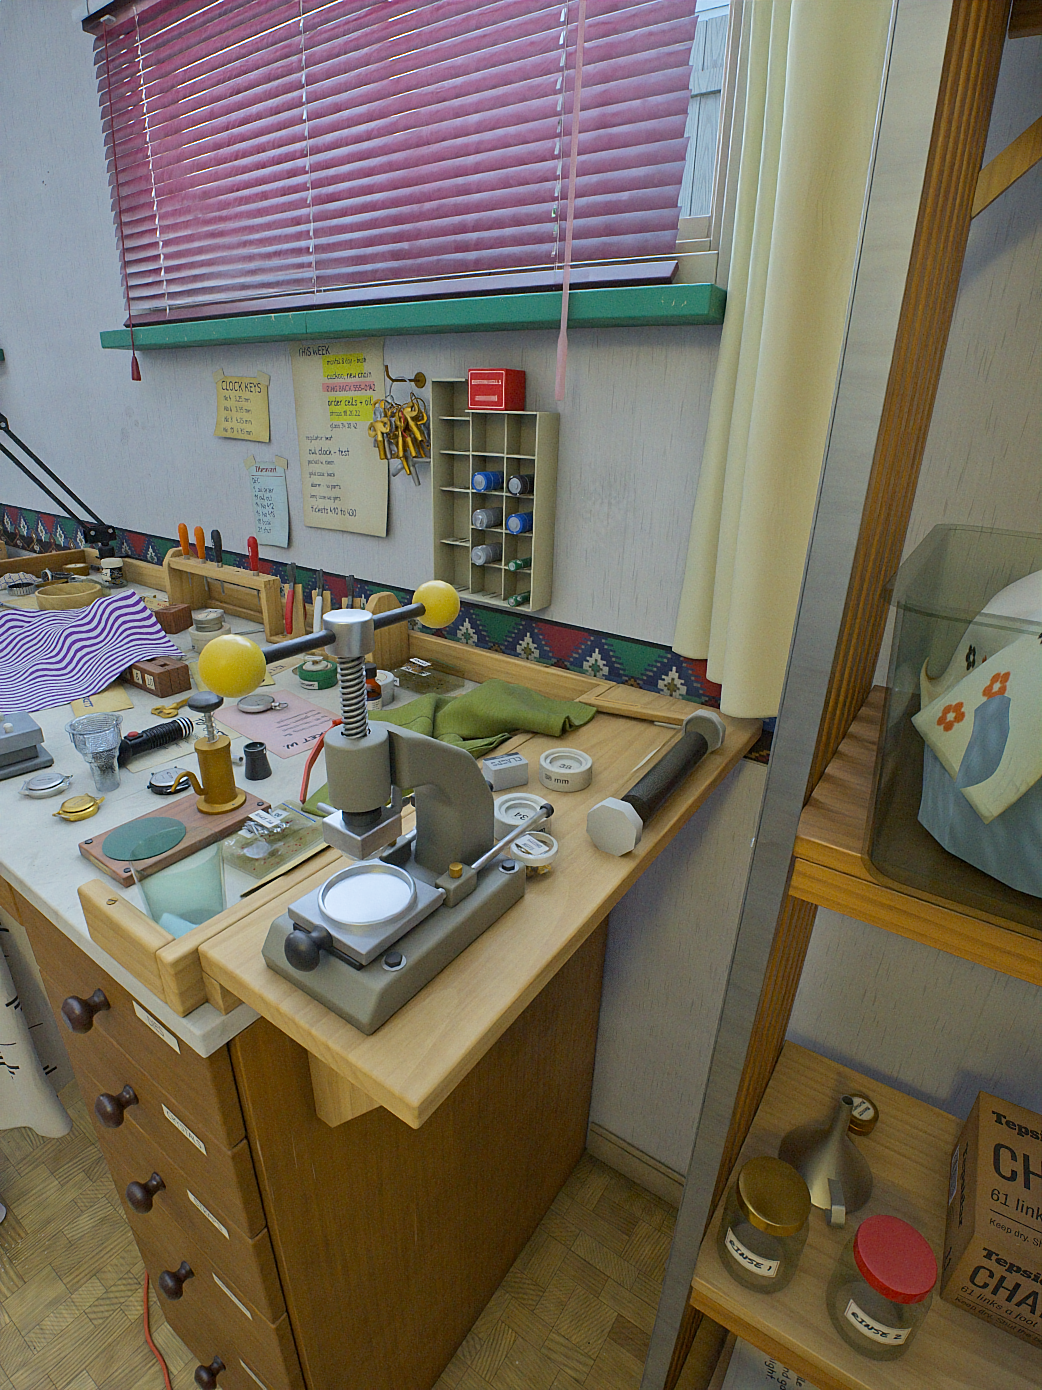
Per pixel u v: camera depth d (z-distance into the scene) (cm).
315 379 110.4
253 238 103.2
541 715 76.9
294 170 94.7
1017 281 59.4
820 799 45.7
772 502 62.3
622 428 84.4
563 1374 97.7
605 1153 127.3
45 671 102.6
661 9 64.2
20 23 126.9
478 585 102.0
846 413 33.4
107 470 155.3
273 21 89.0
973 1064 83.1
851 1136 72.5
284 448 119.5
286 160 94.7
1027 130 46.7
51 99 128.1
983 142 47.8
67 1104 133.9
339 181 90.9
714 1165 53.8
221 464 130.8
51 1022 109.1
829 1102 76.3
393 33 80.1
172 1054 51.9
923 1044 86.1
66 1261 107.9
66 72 123.2
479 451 94.9
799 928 63.3
